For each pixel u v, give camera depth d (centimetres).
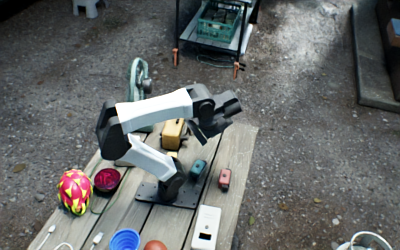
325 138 259.8
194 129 106.6
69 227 103.9
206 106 88.7
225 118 97.0
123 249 100.1
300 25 392.8
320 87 308.0
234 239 191.6
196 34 299.5
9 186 203.8
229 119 107.3
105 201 111.4
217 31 288.3
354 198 221.5
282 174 229.7
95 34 336.4
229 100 93.7
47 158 221.0
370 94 291.0
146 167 97.6
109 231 104.1
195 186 118.9
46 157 221.4
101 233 102.7
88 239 101.7
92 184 115.7
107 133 81.3
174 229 106.5
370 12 414.3
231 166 127.0
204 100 87.9
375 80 307.4
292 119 272.1
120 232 96.3
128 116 82.7
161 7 393.1
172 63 312.9
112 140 83.0
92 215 107.4
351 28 396.3
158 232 105.3
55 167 217.0
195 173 118.3
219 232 107.2
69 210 107.7
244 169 126.5
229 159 129.4
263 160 237.6
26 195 200.9
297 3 437.3
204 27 288.6
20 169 213.1
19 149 224.4
